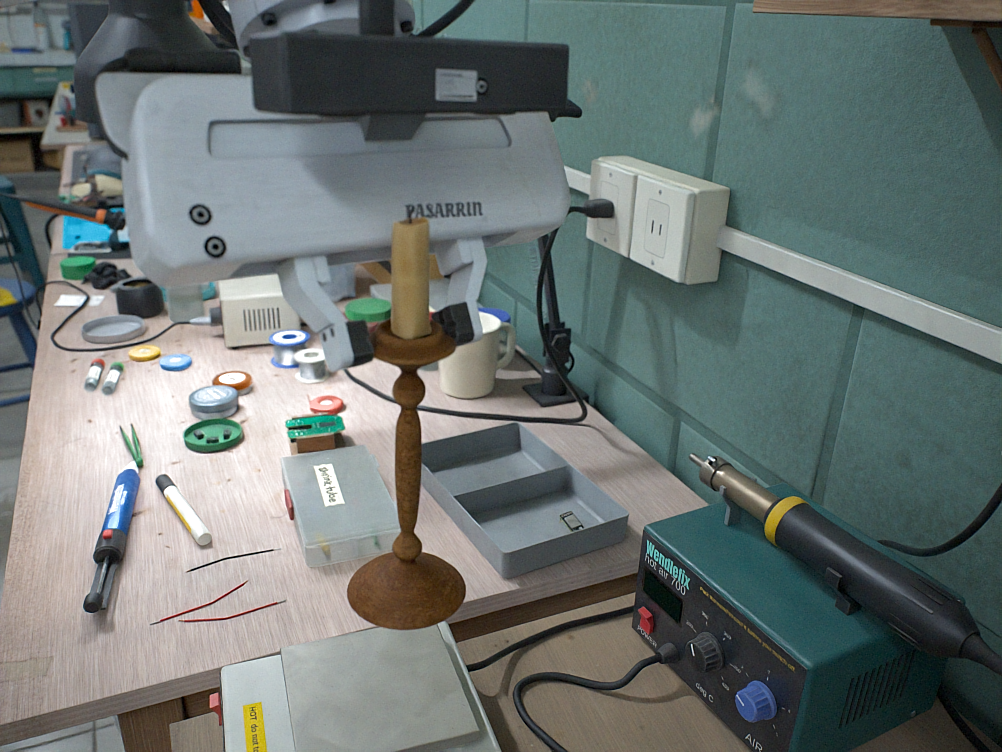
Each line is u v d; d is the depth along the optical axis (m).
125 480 0.784
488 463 0.868
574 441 0.921
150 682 0.583
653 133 0.846
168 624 0.636
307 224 0.332
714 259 0.770
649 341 0.905
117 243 1.529
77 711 0.565
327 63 0.280
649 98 0.843
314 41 0.276
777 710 0.505
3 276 3.753
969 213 0.541
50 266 1.444
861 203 0.619
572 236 1.030
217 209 0.314
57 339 1.146
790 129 0.673
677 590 0.575
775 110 0.685
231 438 0.884
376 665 0.512
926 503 0.604
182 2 0.756
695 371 0.837
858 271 0.630
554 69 0.336
